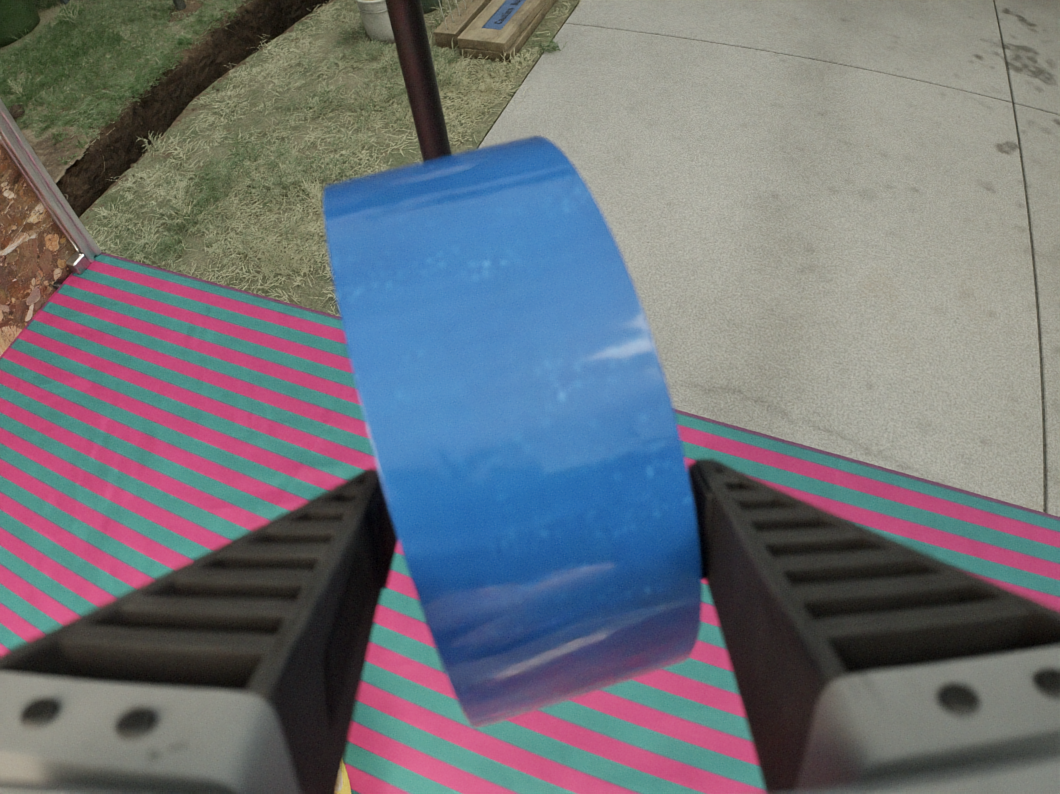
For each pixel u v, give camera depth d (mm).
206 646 82
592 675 137
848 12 2499
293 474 622
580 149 2102
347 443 636
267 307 741
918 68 2261
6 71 2949
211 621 91
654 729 480
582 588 121
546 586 119
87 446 658
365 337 116
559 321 118
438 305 118
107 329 746
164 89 2729
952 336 1610
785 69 2285
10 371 726
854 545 106
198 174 2241
